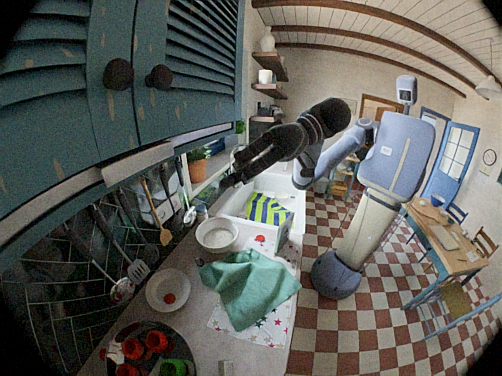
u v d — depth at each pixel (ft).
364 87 6.653
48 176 0.177
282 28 4.358
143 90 0.457
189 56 0.648
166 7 0.359
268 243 2.385
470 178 3.707
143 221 1.503
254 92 4.858
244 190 4.315
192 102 0.780
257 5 2.889
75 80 0.198
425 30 1.625
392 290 3.338
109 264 0.992
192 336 1.020
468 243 1.814
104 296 0.832
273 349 0.974
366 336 2.266
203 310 1.329
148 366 0.566
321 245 5.690
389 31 2.759
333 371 1.632
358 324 2.666
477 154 3.171
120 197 1.031
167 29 0.464
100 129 0.330
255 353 0.933
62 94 0.185
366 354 1.794
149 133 0.548
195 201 2.605
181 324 1.117
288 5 2.792
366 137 2.544
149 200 1.383
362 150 11.348
